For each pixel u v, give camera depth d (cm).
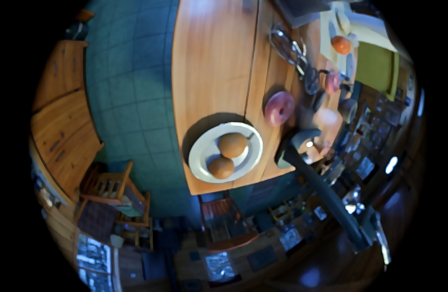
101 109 64.2
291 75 22.9
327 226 306.6
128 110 80.6
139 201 106.9
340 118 44.9
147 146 109.2
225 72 18.9
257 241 305.6
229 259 251.6
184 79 17.3
